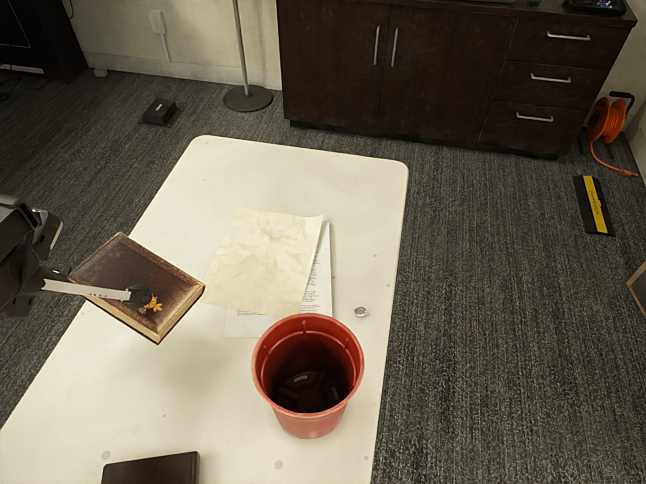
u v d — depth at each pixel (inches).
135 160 92.45
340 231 41.00
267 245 39.71
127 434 29.07
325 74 88.11
